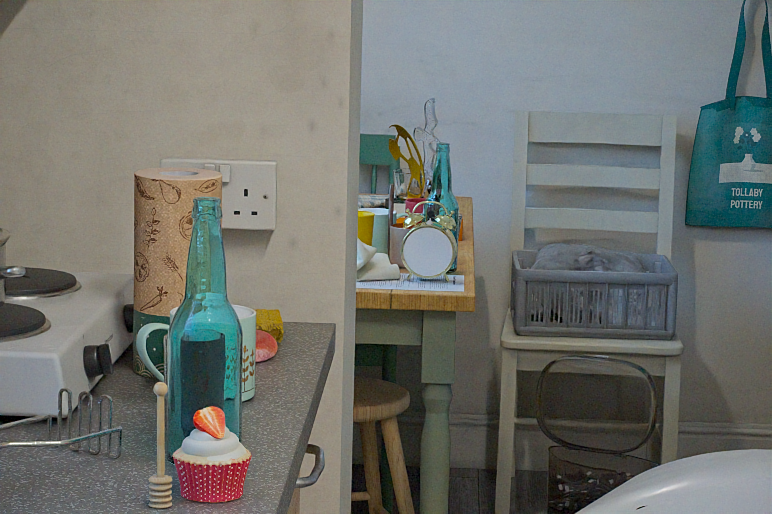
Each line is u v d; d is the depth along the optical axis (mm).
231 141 2514
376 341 3760
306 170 2516
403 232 3919
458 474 5182
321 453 2334
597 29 5052
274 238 2532
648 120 5014
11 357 1993
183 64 2500
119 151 2521
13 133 2522
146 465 1872
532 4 5048
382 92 5099
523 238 5044
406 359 5213
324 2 2480
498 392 5218
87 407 2084
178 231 2185
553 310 4784
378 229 4013
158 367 2213
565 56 5066
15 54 2506
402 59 5083
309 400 2139
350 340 2731
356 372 5224
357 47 2663
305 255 2534
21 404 2000
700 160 5056
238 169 2484
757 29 5037
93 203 2533
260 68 2497
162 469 1738
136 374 2237
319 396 2269
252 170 2484
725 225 5087
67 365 2023
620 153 5102
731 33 5041
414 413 5226
